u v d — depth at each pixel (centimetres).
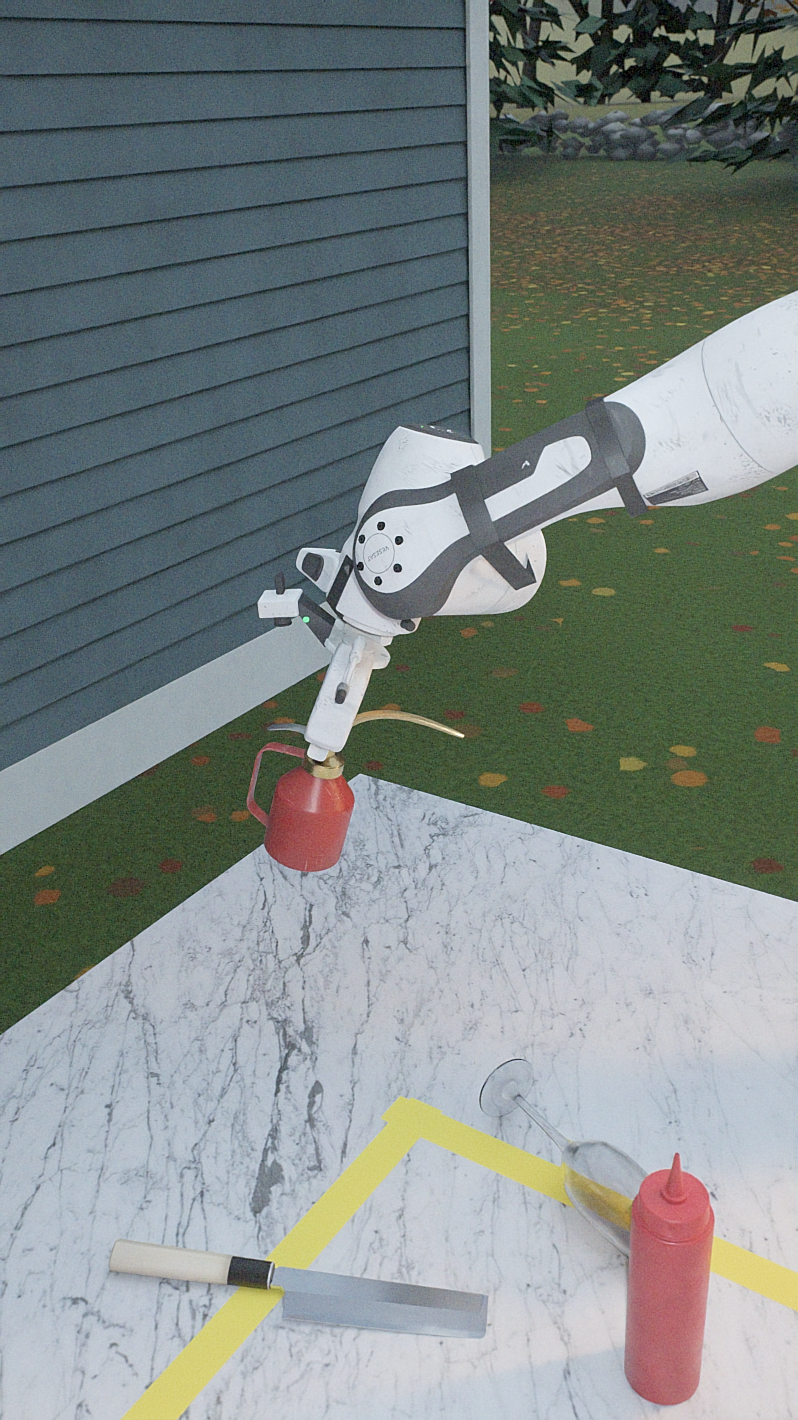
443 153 384.3
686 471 89.6
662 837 295.4
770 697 359.6
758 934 135.9
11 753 294.9
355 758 335.8
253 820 309.0
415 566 96.8
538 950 134.8
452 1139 111.0
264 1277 97.1
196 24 294.3
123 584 312.4
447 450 106.6
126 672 320.9
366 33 343.7
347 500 382.1
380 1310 95.2
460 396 421.0
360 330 368.9
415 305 389.2
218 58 301.2
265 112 317.7
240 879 149.0
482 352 422.5
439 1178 107.1
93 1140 112.5
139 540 314.8
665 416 88.9
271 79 317.9
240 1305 96.5
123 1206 105.6
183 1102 116.3
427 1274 98.5
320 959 134.7
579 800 311.9
